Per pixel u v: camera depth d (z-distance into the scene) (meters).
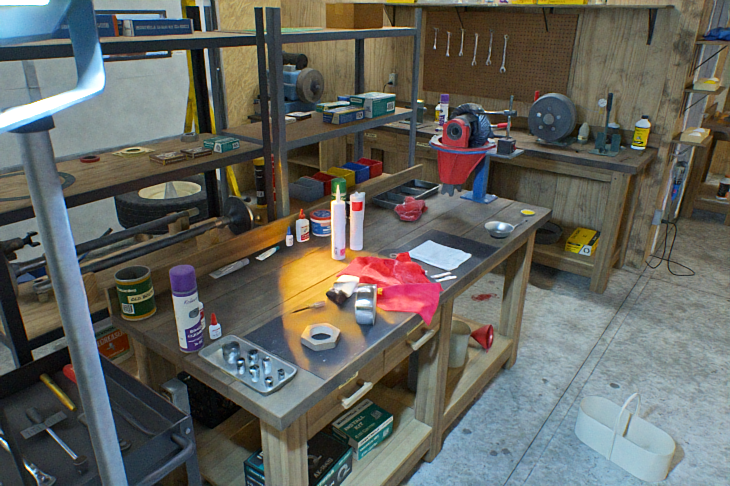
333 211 1.965
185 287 1.408
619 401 2.640
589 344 3.084
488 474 2.220
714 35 3.311
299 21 5.190
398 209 2.441
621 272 3.927
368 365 1.637
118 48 1.521
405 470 2.080
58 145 3.911
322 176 2.827
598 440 2.319
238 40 1.836
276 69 1.998
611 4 3.553
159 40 1.611
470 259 2.050
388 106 2.693
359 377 1.612
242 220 2.139
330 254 2.079
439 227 2.345
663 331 3.217
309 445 1.927
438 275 1.921
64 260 0.492
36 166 0.455
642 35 3.501
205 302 1.736
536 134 3.647
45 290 1.618
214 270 1.944
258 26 1.883
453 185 2.474
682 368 2.888
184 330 1.457
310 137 2.244
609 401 2.426
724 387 2.747
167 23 1.809
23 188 1.575
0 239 3.763
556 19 3.763
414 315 1.681
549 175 4.167
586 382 2.777
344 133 2.415
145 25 1.750
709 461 2.297
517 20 3.926
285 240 2.197
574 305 3.485
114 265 1.775
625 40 3.569
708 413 2.569
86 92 0.515
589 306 3.475
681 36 3.374
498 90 4.177
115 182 1.638
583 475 2.221
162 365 1.766
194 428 2.274
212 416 2.237
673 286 3.738
